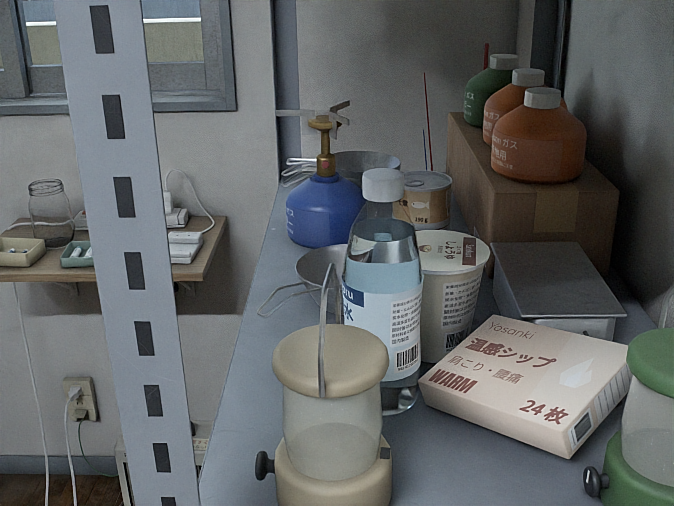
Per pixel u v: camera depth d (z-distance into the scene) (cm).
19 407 191.2
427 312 69.8
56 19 31.5
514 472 58.2
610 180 96.6
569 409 55.6
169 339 37.9
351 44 152.4
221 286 175.6
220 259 172.8
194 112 158.8
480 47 152.1
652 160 82.7
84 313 179.4
